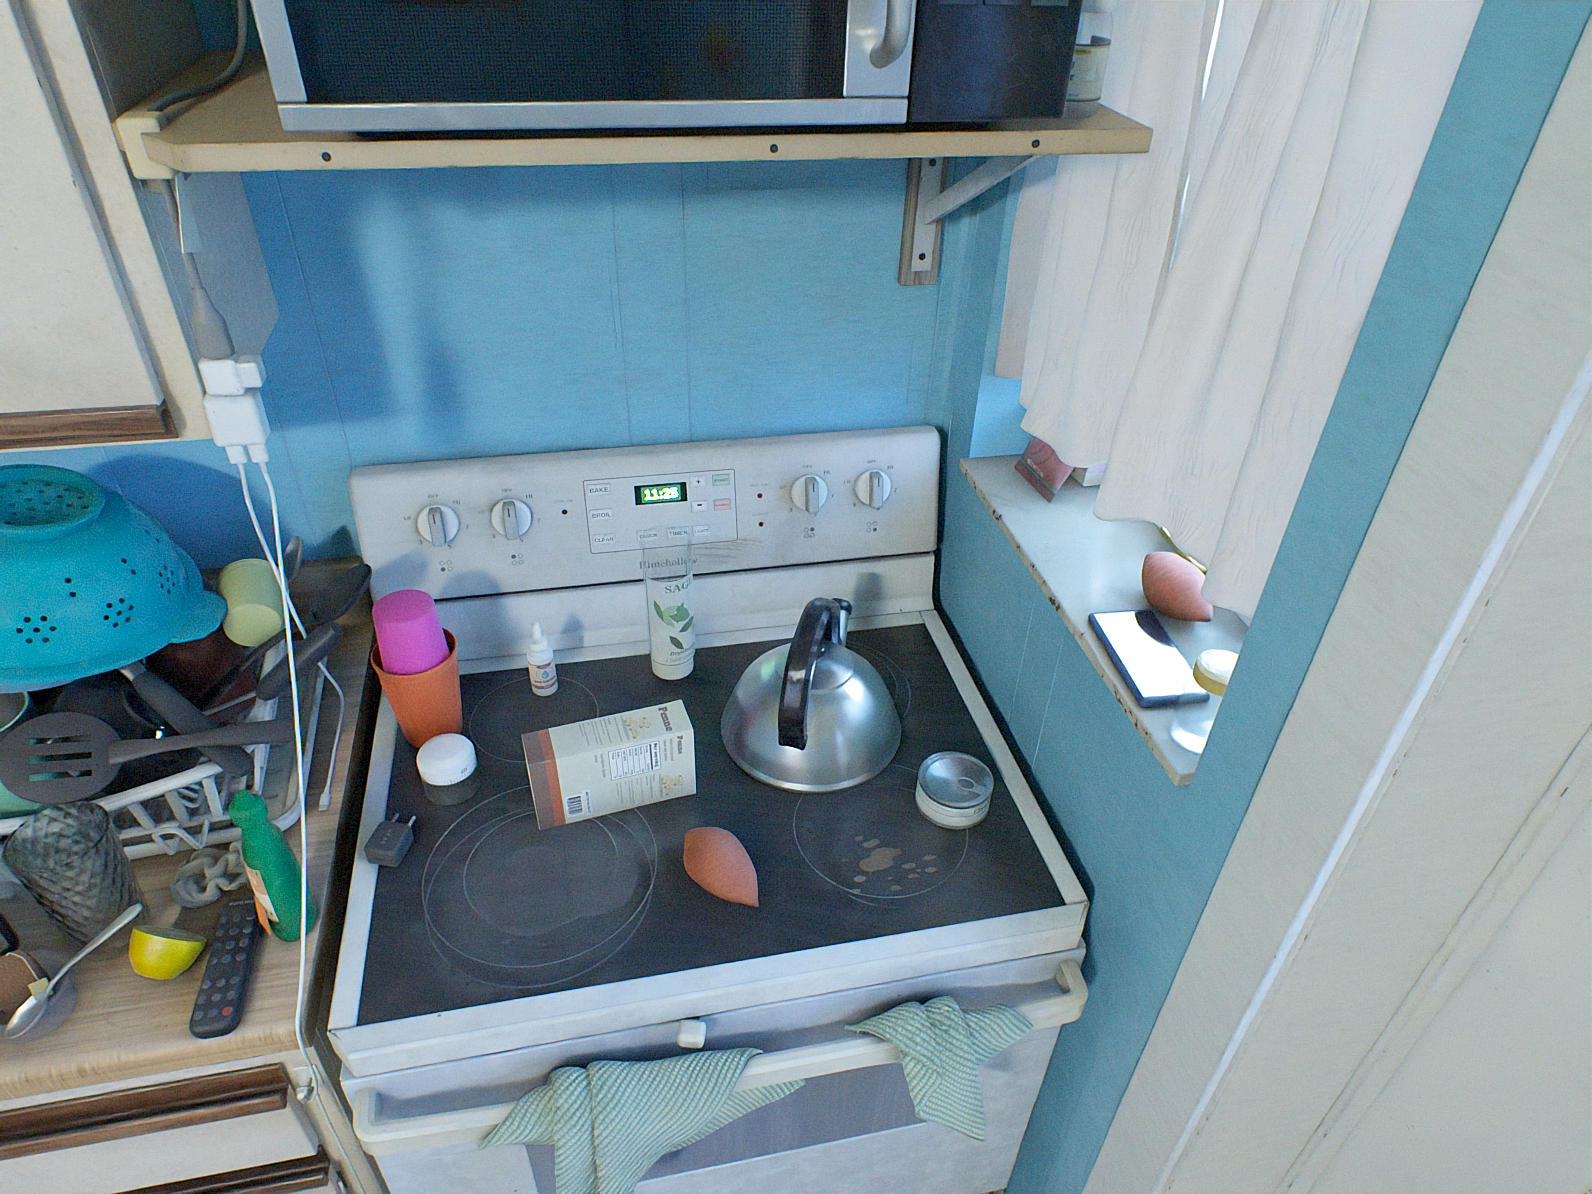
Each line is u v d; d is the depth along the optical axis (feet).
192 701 3.622
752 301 4.206
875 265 4.227
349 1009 3.131
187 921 3.376
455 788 3.746
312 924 3.350
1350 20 2.264
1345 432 2.255
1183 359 2.927
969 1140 4.297
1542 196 1.703
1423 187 1.984
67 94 2.489
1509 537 1.868
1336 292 2.364
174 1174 3.443
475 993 3.192
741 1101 3.454
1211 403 2.849
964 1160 4.405
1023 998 3.690
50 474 3.451
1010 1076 4.033
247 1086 3.312
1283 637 2.534
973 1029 3.348
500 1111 3.110
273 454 4.158
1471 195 1.881
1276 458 2.620
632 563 4.444
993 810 3.865
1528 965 2.625
